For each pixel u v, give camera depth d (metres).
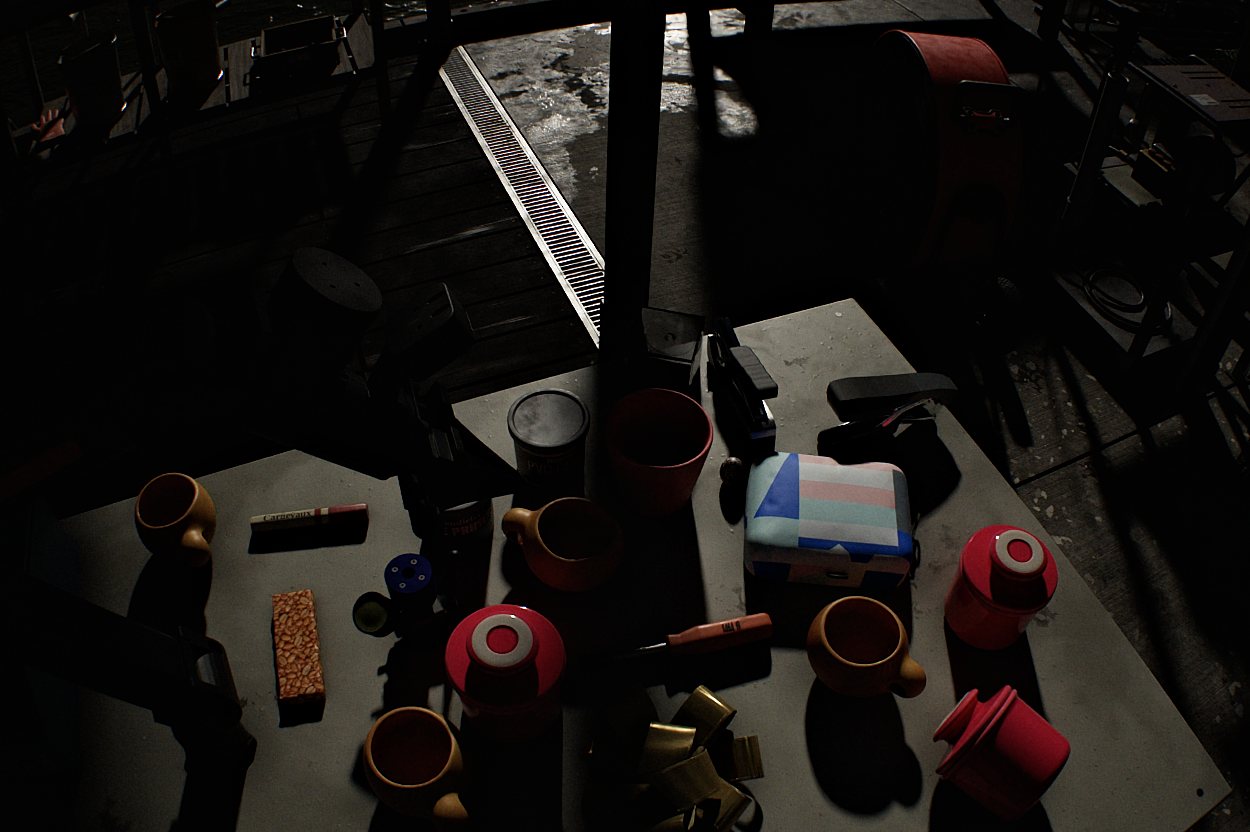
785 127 3.287
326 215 2.782
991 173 2.127
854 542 0.900
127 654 0.594
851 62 3.750
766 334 1.181
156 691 0.622
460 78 3.460
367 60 2.984
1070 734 0.811
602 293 2.579
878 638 0.859
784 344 1.170
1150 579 1.987
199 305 0.498
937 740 0.757
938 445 1.066
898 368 1.152
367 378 0.567
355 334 0.508
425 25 3.666
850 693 0.804
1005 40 4.163
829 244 2.793
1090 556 2.030
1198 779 0.769
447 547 0.922
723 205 2.901
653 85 1.889
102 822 0.679
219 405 0.479
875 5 4.289
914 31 4.090
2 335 2.348
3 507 0.447
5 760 0.638
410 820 0.730
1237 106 1.992
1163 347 2.426
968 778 0.722
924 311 2.603
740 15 4.030
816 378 1.131
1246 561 2.027
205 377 0.471
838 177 2.833
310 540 0.924
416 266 2.617
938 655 0.874
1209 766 0.778
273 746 0.762
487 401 1.075
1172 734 0.806
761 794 0.770
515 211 2.865
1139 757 0.790
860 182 2.716
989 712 0.722
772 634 0.885
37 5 2.230
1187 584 1.977
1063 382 2.439
